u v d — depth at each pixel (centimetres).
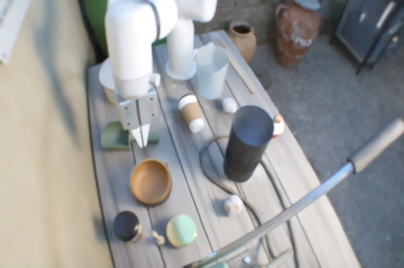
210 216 57.8
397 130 28.6
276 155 68.1
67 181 40.6
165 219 56.6
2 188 19.6
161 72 83.7
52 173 34.4
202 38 95.9
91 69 83.7
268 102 79.0
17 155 24.2
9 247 18.2
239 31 176.3
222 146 68.8
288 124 167.2
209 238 54.8
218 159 66.5
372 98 192.1
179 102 70.1
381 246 117.6
